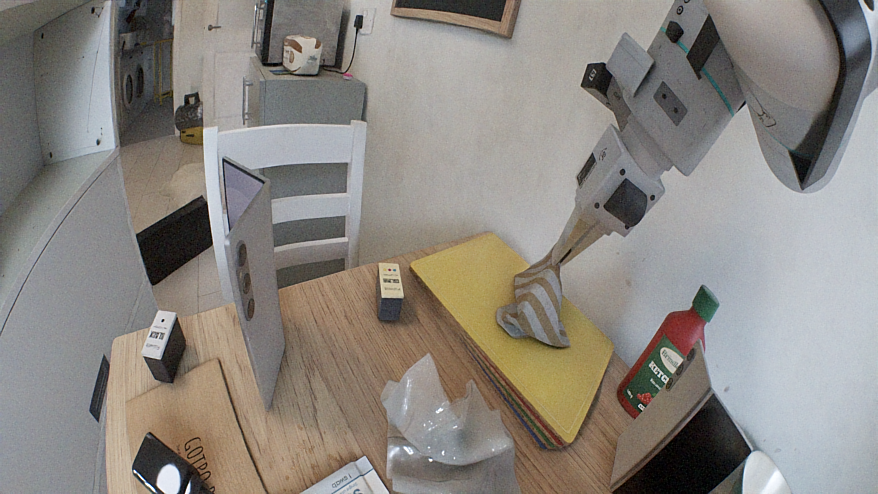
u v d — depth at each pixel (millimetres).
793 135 50
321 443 214
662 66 160
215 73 1852
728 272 271
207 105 1929
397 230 951
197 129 2013
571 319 409
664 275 361
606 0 344
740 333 255
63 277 188
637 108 192
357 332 319
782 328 189
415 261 408
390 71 853
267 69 860
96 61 236
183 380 188
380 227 1040
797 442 131
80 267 249
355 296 359
